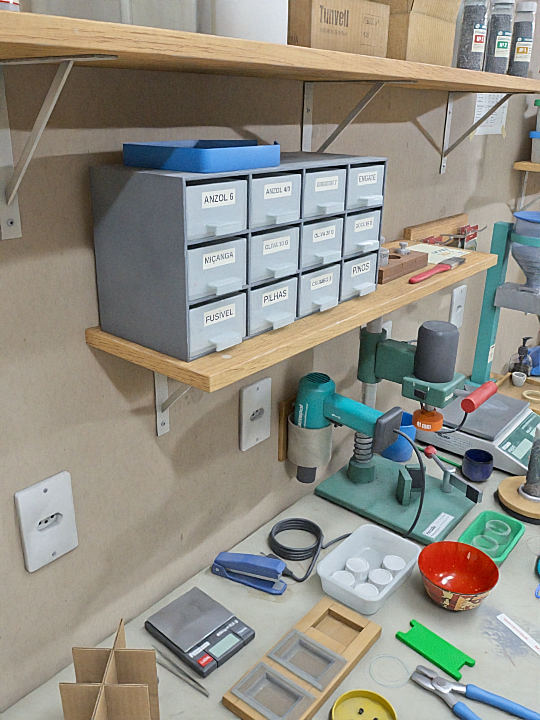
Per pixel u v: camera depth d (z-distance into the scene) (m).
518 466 1.353
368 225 0.911
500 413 1.481
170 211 0.642
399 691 0.864
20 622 0.826
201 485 1.050
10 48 0.458
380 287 0.992
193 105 0.833
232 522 1.148
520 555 1.134
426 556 1.044
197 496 1.049
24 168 0.629
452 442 1.440
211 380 0.661
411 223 1.392
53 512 0.810
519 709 0.823
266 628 0.966
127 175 0.669
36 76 0.659
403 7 0.878
